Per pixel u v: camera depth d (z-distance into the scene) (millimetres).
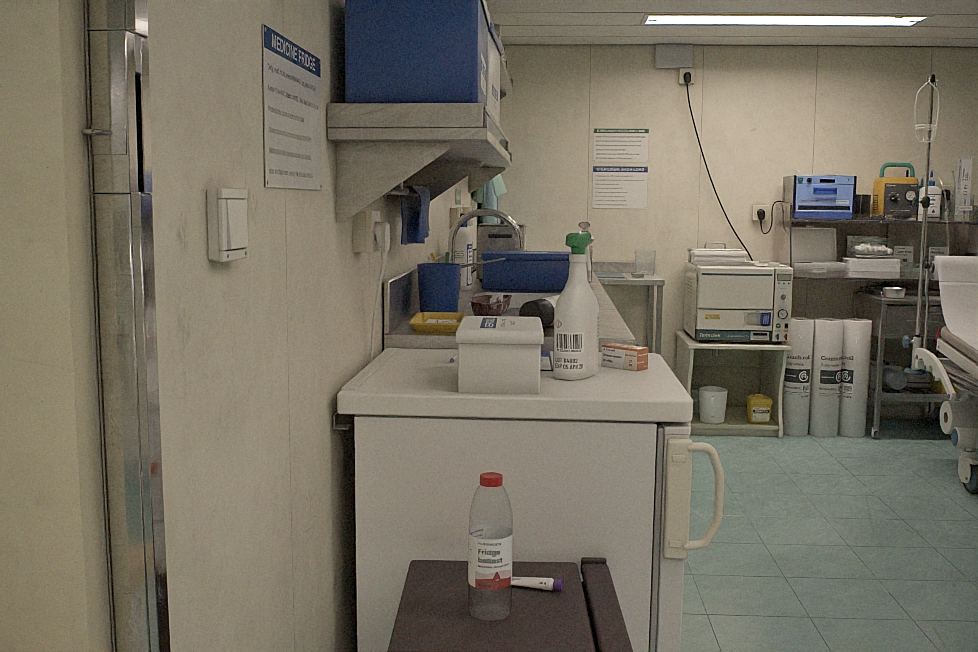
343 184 1615
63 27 702
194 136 975
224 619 1089
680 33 4651
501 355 1586
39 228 717
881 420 5106
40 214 715
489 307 2354
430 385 1664
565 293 1721
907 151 4961
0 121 708
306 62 1403
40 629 759
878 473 4085
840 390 4760
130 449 775
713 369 5153
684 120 5028
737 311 4639
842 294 5080
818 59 4937
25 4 696
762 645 2473
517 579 1470
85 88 741
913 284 5045
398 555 1623
